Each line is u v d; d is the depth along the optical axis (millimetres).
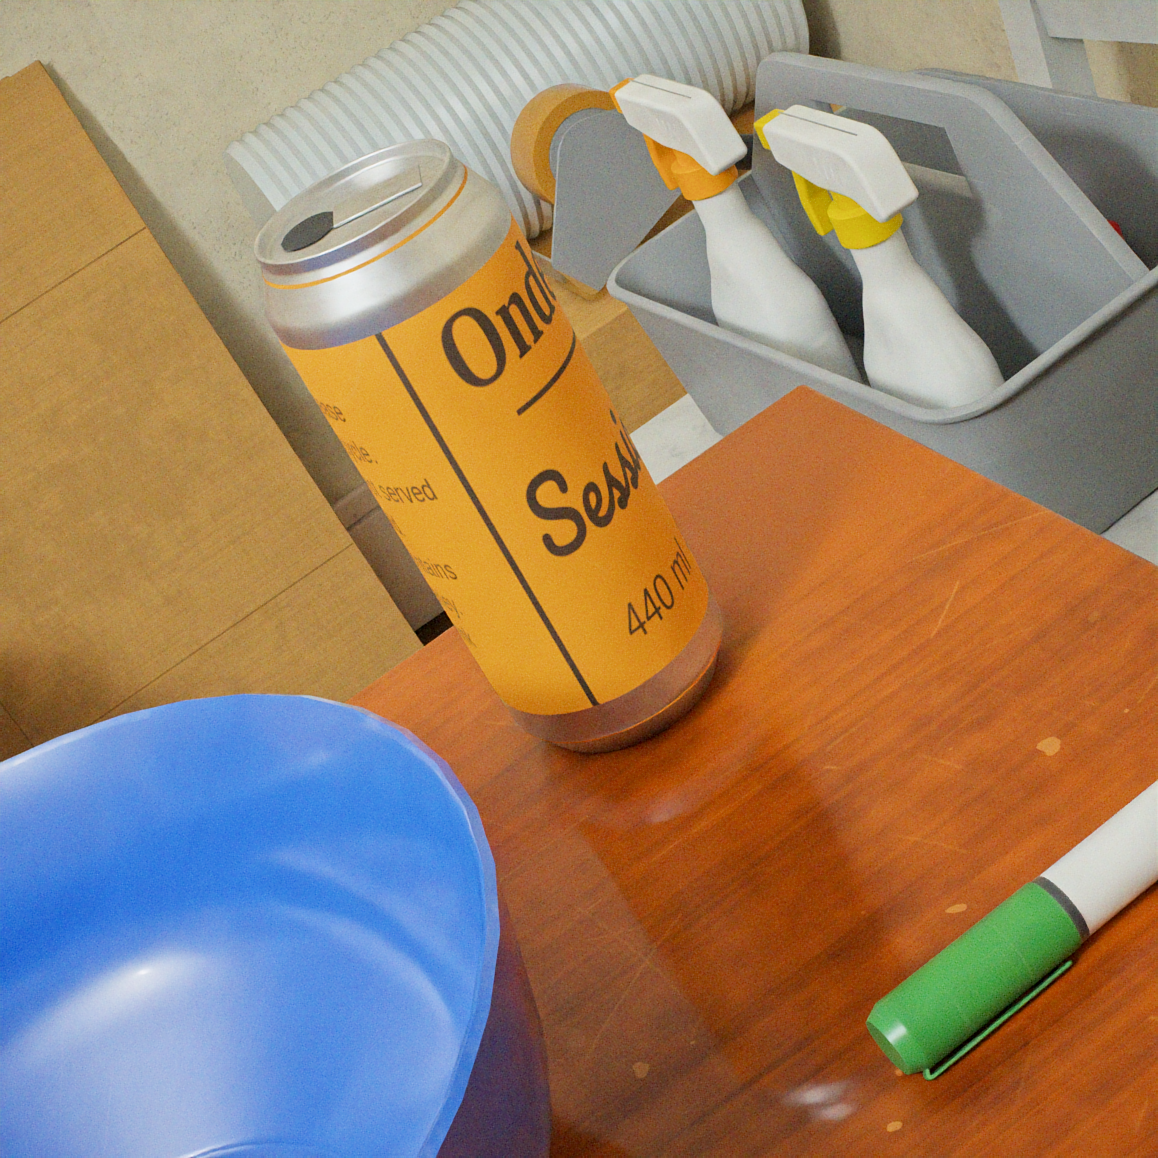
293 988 504
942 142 1289
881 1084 435
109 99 1849
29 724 1906
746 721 554
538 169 1659
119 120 1859
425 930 475
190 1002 517
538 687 550
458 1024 462
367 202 501
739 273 1151
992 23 1656
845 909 482
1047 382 960
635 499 537
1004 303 1089
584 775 567
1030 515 571
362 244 480
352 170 525
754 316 1158
